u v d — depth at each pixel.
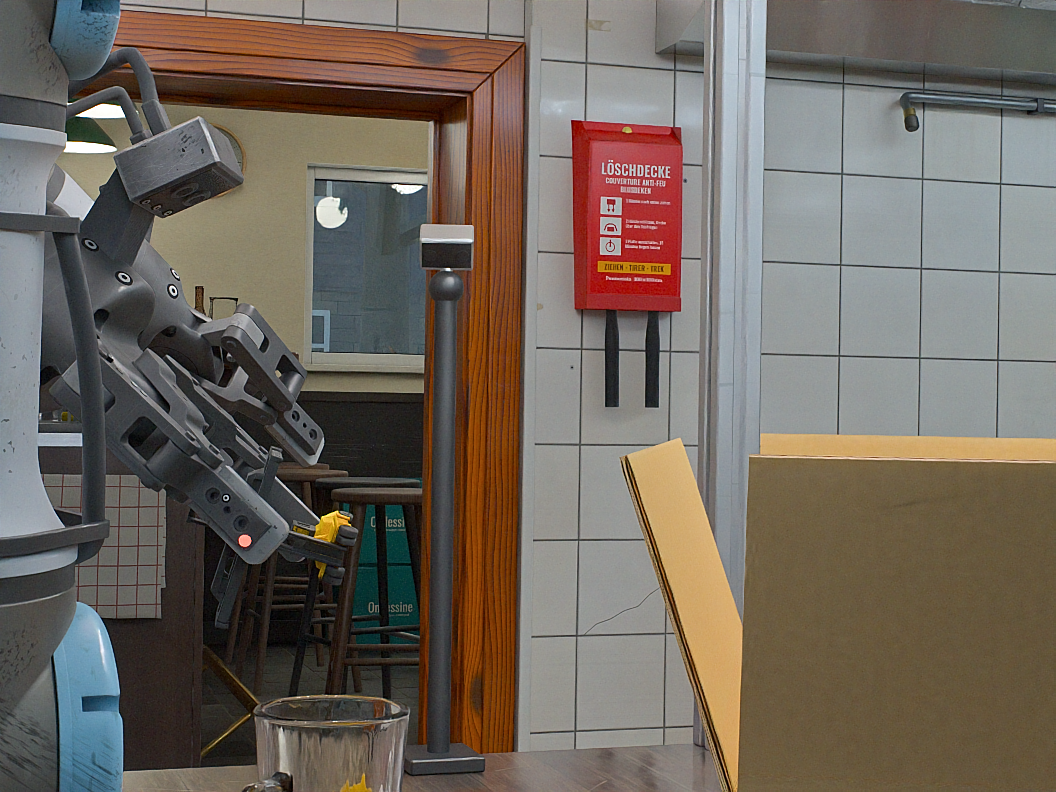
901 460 0.507
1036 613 0.512
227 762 4.783
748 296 1.474
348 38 2.872
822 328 3.110
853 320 3.129
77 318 0.533
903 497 0.509
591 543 2.980
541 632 2.953
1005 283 3.222
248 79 2.846
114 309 0.737
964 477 0.505
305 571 7.171
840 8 2.982
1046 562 0.508
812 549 0.516
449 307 1.382
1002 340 3.220
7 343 0.512
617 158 2.941
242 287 7.095
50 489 3.994
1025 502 0.504
